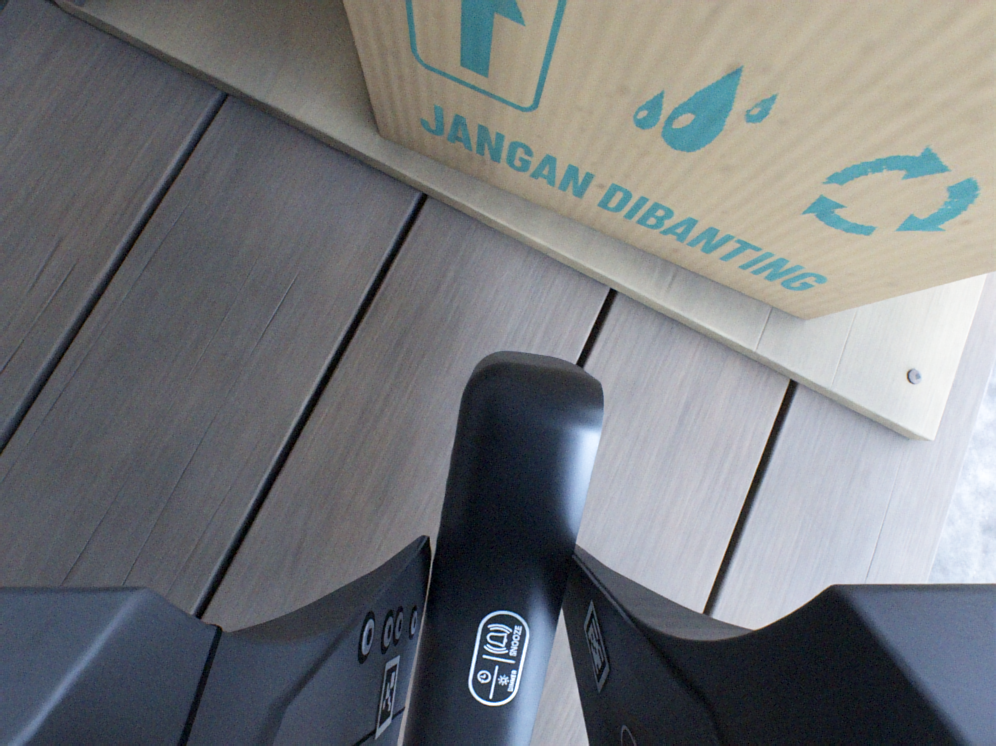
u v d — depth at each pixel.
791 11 0.100
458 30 0.140
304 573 0.207
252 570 0.205
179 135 0.221
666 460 0.232
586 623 0.096
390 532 0.213
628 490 0.228
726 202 0.169
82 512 0.200
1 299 0.205
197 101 0.224
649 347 0.237
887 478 0.244
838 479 0.241
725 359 0.241
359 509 0.213
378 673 0.082
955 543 1.062
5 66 0.216
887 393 0.236
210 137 0.223
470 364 0.225
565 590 0.120
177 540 0.203
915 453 0.247
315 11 0.222
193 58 0.213
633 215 0.201
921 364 0.240
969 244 0.145
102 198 0.214
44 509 0.198
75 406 0.204
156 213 0.216
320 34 0.221
